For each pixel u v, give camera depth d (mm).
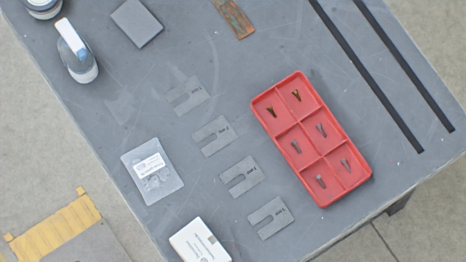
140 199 2890
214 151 2911
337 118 2929
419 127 2924
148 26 2965
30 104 3828
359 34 2972
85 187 3773
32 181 3777
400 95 2940
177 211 2884
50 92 3836
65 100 2940
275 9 2986
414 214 3753
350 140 2882
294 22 2979
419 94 2941
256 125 2926
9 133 3809
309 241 2868
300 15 2982
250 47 2966
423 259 3724
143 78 2951
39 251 3250
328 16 2982
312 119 2925
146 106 2936
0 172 3783
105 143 2918
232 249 2865
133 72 2954
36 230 3262
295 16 2982
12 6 2989
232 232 2873
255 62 2958
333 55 2961
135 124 2927
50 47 2967
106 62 2959
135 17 2970
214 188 2895
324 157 2878
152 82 2949
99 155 2912
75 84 2948
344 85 2946
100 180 3777
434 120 2927
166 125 2927
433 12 3886
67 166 3787
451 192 3767
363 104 2936
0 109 3825
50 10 2928
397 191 2892
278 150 2913
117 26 2978
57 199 3766
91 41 2970
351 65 2956
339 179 2867
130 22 2967
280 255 2862
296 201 2888
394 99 2938
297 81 2944
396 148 2913
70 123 3815
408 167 2904
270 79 2949
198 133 2920
